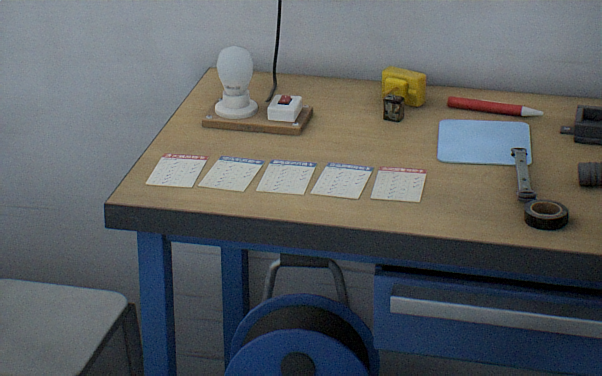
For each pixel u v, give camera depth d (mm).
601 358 2084
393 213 2121
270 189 2194
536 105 2463
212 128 2400
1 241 2876
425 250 2065
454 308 2076
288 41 2594
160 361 2283
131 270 2827
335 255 2161
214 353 2842
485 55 2515
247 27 2604
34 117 2768
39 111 2762
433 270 2338
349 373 2412
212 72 2619
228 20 2609
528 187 2164
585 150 2303
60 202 2815
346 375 2414
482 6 2488
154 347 2277
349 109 2460
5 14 2712
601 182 2176
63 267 2861
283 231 2110
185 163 2280
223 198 2173
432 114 2436
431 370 2739
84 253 2840
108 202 2168
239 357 2424
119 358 2670
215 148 2330
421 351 2150
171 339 2289
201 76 2657
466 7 2495
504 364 2125
